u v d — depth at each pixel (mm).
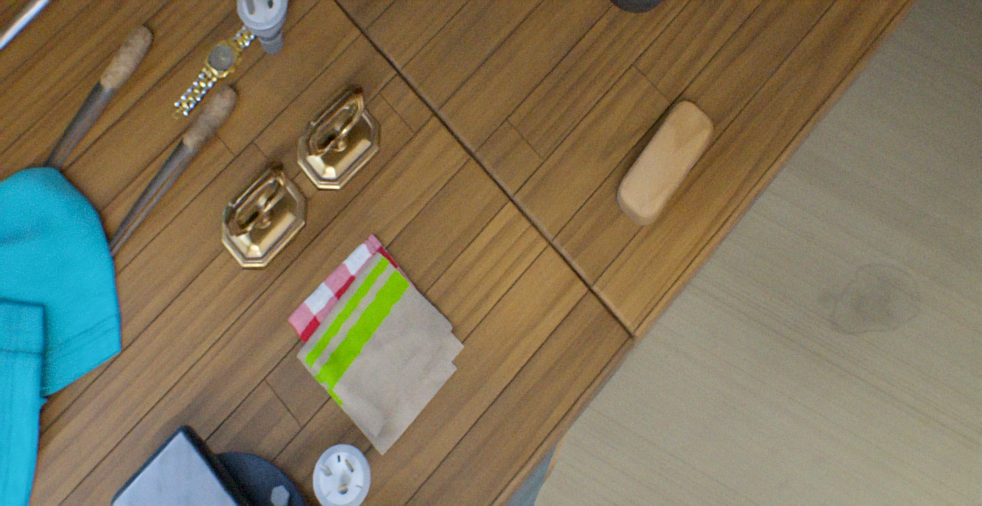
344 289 806
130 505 674
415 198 836
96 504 757
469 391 790
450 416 784
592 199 841
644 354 1742
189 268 813
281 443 774
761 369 1741
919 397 1735
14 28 861
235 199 764
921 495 1686
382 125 854
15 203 793
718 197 844
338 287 806
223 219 769
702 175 850
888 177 1853
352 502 709
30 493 757
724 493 1677
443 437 779
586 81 872
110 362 788
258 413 780
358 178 840
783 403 1725
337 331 788
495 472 773
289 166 841
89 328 792
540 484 1298
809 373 1741
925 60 1926
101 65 863
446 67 872
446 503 765
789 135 863
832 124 1881
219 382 786
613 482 1677
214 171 838
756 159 856
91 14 877
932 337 1767
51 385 776
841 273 1796
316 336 785
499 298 813
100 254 801
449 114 859
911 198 1842
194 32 875
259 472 749
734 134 862
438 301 811
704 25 892
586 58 879
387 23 883
